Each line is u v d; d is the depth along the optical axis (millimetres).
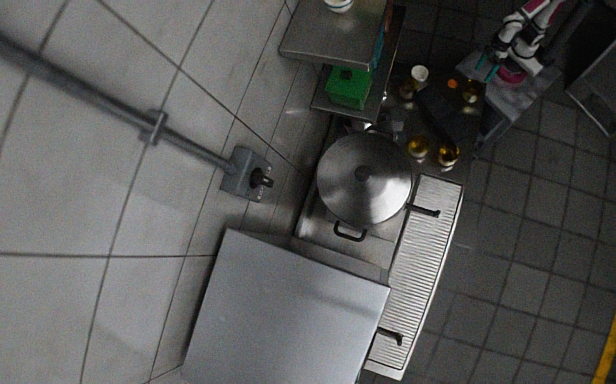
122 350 479
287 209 1111
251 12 565
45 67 238
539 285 1710
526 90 1290
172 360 647
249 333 590
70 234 343
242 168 647
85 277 379
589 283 1608
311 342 557
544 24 954
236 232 638
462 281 1855
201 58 484
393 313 1135
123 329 473
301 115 975
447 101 1187
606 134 1712
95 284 399
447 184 1175
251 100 673
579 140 1790
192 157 544
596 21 1867
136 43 358
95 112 336
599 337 1510
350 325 546
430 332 1843
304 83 921
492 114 1696
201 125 541
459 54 2133
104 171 373
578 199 1730
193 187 571
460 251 1895
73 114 308
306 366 550
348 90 874
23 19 219
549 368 1574
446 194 1168
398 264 1186
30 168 274
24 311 292
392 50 958
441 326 1833
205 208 629
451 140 1158
